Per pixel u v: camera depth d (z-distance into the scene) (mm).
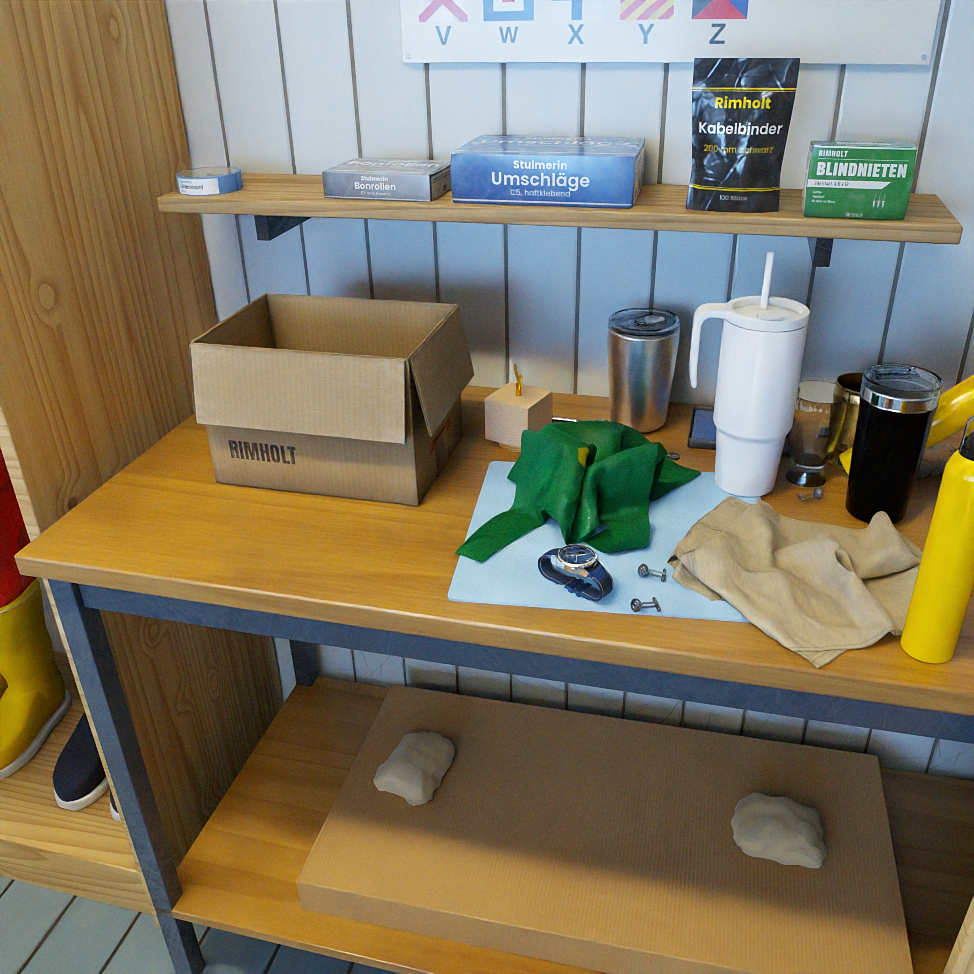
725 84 1063
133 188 1310
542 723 1671
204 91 1387
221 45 1345
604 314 1399
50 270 1165
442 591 1003
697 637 924
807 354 1350
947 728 904
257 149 1410
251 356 1112
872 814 1470
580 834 1452
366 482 1166
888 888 1349
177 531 1124
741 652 901
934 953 1329
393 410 1086
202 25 1338
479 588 1000
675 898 1346
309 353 1092
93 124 1212
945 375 1313
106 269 1272
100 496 1206
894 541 1012
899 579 989
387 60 1297
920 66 1136
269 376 1114
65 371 1213
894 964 1243
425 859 1416
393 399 1082
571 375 1462
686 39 1180
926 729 910
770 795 1511
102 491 1217
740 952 1267
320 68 1326
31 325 1143
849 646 899
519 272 1401
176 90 1383
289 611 1012
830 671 874
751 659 892
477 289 1432
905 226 1057
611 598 979
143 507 1178
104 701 1207
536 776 1560
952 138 1166
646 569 1005
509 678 1810
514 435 1269
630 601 974
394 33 1277
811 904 1330
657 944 1281
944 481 807
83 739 1749
